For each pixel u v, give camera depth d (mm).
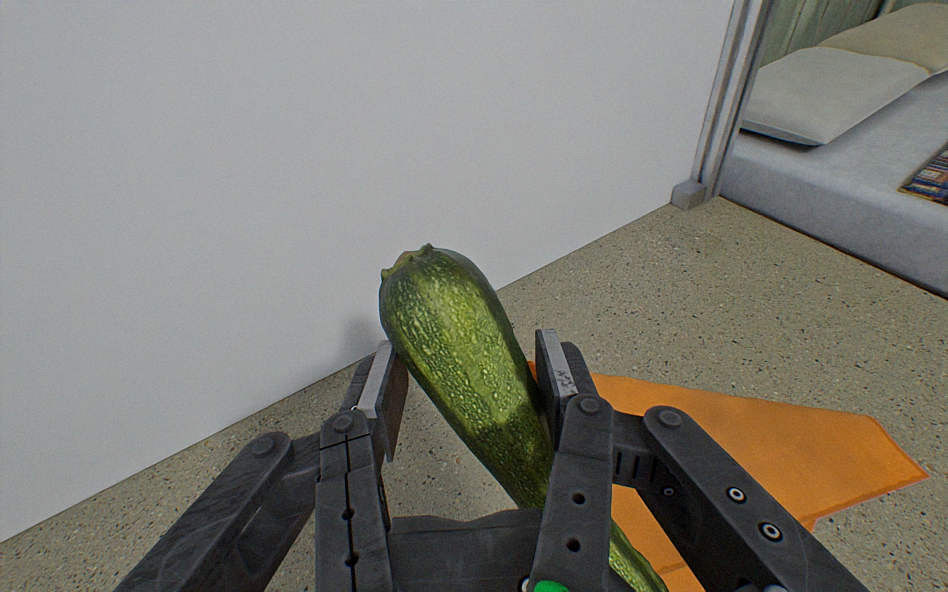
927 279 960
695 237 659
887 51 1367
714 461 88
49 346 365
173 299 395
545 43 438
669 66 547
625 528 378
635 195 672
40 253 324
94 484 469
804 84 1187
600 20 455
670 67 549
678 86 577
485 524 80
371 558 69
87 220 327
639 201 687
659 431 96
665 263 626
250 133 349
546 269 652
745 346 502
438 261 123
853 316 512
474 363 120
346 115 379
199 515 84
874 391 441
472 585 70
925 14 1440
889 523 356
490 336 122
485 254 575
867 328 497
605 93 518
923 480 376
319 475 101
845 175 1051
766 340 504
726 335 517
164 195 343
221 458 489
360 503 79
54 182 304
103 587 405
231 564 83
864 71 1194
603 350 526
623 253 655
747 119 1212
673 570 351
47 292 341
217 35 302
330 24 333
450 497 422
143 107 305
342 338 531
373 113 390
